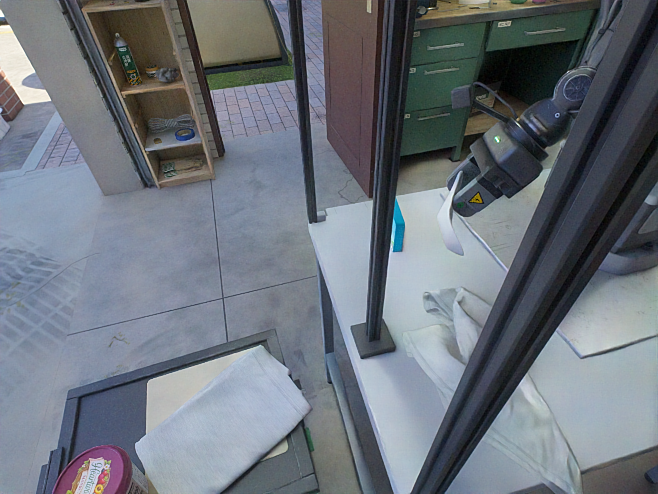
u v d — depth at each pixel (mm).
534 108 452
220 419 727
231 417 731
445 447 280
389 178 394
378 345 596
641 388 545
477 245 776
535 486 463
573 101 423
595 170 106
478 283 700
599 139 108
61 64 1781
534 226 135
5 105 3070
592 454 484
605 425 509
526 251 142
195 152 2488
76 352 1476
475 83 461
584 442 494
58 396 1345
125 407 775
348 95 2064
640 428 505
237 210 2124
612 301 648
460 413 241
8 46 4825
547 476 462
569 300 145
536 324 153
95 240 1969
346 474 1136
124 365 1428
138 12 1915
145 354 1460
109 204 2203
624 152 98
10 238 2006
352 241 796
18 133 2944
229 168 2463
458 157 2429
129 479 586
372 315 551
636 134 94
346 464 1156
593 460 479
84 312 1620
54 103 1878
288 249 1875
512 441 495
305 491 649
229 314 1589
